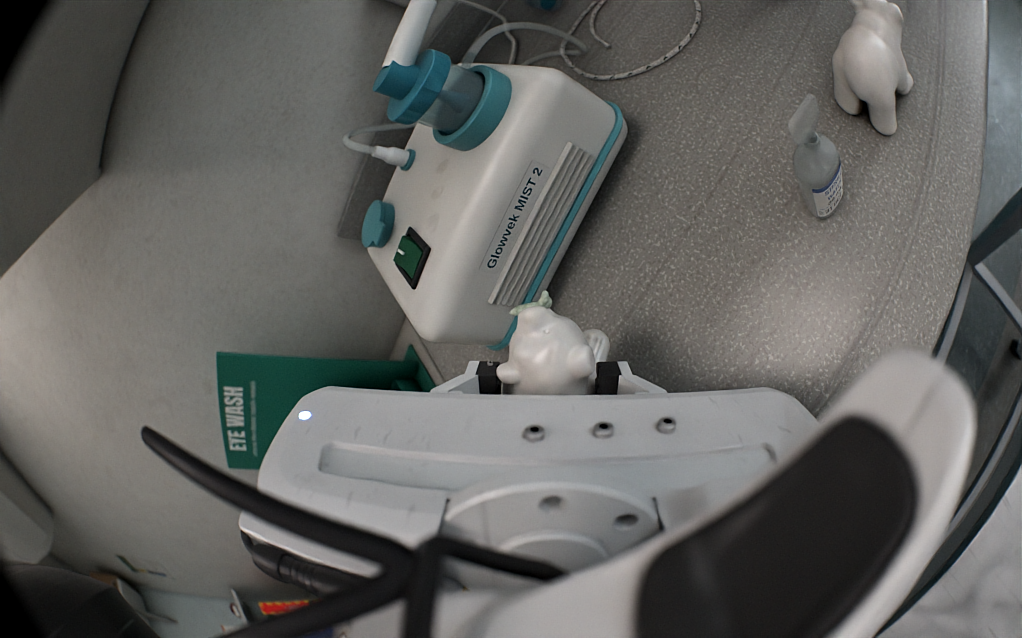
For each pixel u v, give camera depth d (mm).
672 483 102
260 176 380
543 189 227
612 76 260
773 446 108
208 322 435
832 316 161
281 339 555
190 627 514
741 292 200
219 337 464
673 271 231
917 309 118
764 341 189
